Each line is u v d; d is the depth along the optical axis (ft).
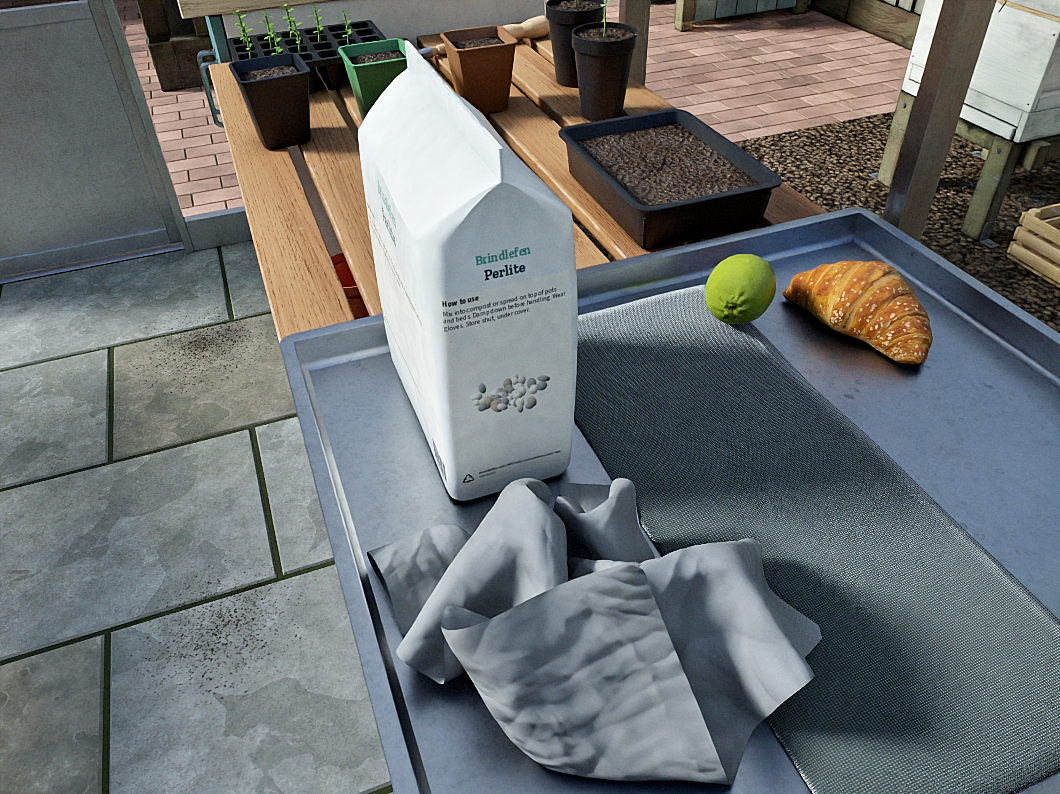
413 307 1.667
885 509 1.849
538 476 1.932
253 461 5.827
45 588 5.016
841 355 2.309
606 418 2.118
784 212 2.965
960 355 2.296
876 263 2.346
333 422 2.145
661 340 2.365
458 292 1.528
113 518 5.443
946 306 2.479
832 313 2.322
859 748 1.431
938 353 2.305
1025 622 1.615
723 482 1.930
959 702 1.490
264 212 3.068
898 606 1.653
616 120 3.199
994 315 2.340
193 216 8.019
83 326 7.188
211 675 4.528
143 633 4.748
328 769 4.107
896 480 1.918
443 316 1.551
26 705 4.418
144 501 5.555
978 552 1.751
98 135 7.399
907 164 2.606
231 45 4.114
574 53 3.869
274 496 5.557
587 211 3.009
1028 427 2.063
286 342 2.257
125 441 6.026
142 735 4.270
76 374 6.657
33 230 7.683
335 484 1.961
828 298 2.340
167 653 4.642
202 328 7.122
